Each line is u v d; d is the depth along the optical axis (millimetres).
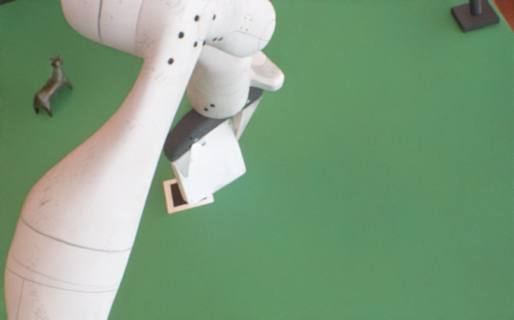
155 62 743
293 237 1365
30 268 776
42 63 1754
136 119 754
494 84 1499
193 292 1331
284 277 1320
